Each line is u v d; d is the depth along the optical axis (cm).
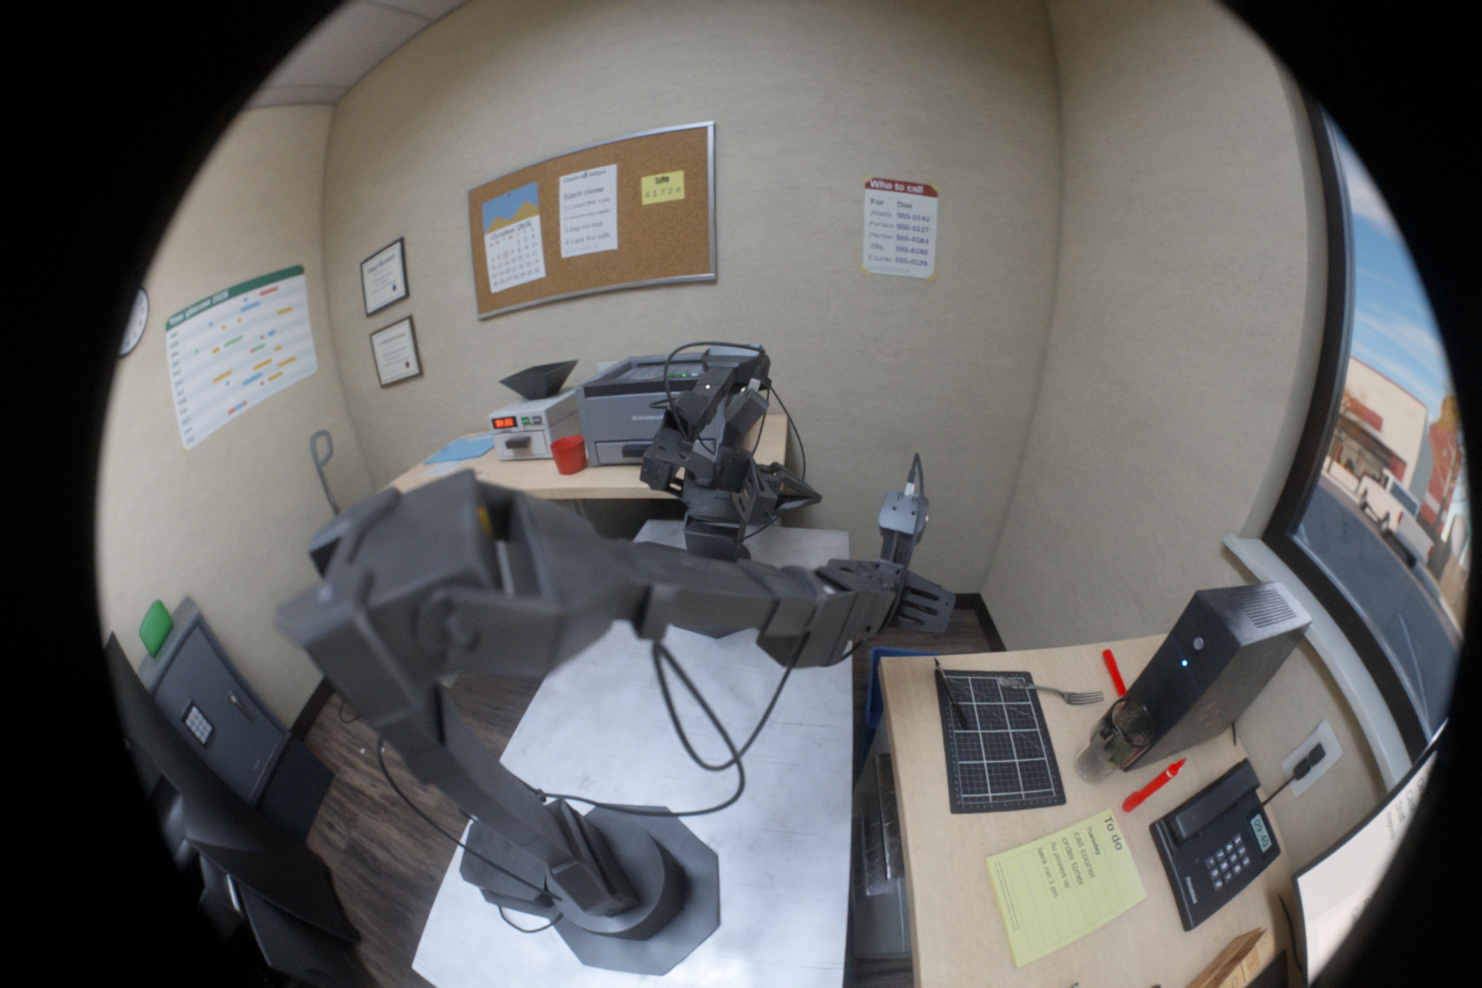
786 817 41.1
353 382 116.2
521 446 98.1
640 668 59.4
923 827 40.4
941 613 41.1
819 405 128.7
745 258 103.4
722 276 106.5
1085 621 96.1
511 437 99.5
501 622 9.7
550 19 44.6
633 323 114.3
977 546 157.0
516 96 63.4
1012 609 140.5
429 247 90.6
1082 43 35.2
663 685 17.9
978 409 125.9
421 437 134.4
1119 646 61.2
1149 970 15.6
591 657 60.6
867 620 31.6
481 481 15.7
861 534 155.7
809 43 61.6
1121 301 71.6
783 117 77.9
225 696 36.1
